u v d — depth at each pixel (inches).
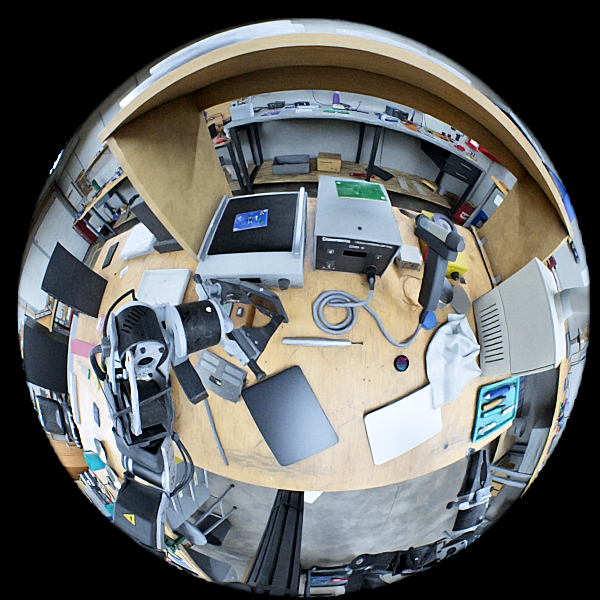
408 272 14.07
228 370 11.86
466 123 4.11
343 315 13.02
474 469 3.87
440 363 10.63
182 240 10.67
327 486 8.70
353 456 9.54
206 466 9.16
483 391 9.78
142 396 4.69
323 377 11.64
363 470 9.04
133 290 6.02
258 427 10.14
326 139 56.57
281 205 13.73
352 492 30.75
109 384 3.42
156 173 6.15
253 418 10.35
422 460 8.68
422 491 26.98
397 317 12.80
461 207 54.30
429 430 9.40
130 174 4.44
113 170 41.39
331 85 5.49
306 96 36.13
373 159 43.90
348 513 27.41
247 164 69.79
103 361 3.56
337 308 13.21
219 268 12.12
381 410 10.24
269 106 35.97
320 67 3.92
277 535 5.28
